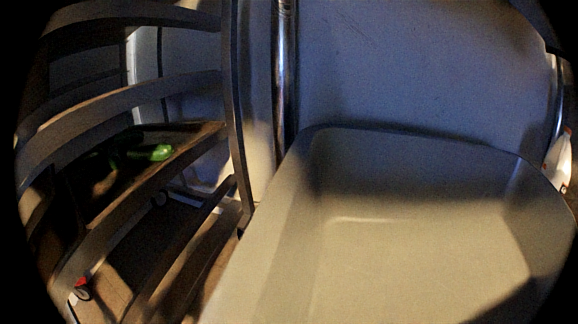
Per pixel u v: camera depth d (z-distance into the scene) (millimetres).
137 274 298
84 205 111
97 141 314
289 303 87
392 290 156
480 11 149
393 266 189
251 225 90
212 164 518
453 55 245
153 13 109
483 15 150
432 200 242
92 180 170
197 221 266
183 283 227
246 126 434
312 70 345
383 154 236
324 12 279
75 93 181
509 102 222
